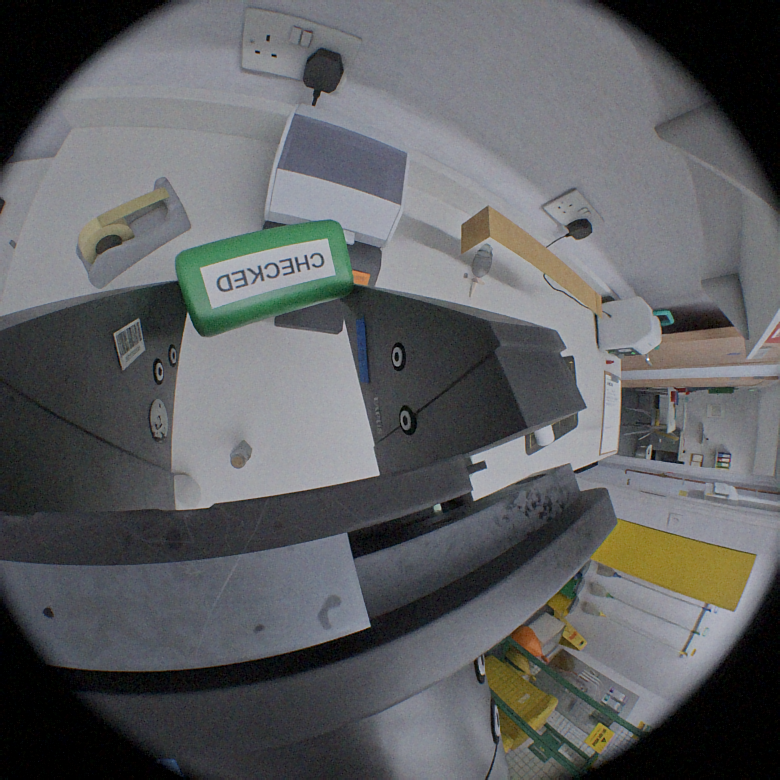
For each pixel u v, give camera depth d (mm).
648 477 1845
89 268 194
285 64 190
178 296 78
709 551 786
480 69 195
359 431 369
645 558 1164
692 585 807
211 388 285
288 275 83
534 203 436
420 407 64
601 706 866
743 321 368
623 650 1531
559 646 2139
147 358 55
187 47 135
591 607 2014
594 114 207
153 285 59
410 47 178
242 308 79
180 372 268
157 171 235
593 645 1865
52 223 170
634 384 2503
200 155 261
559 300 628
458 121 285
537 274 581
